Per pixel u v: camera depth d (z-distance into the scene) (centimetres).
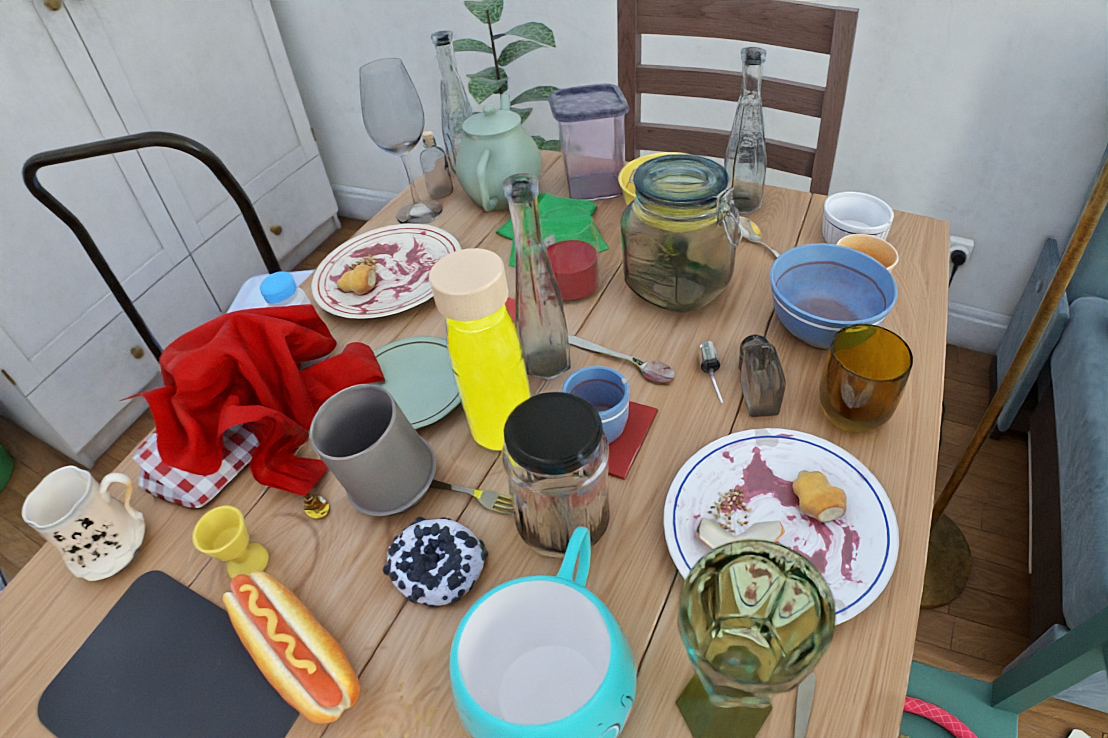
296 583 55.9
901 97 136.1
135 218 160.3
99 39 136.2
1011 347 148.4
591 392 64.9
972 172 140.1
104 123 144.0
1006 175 136.7
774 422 64.3
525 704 47.0
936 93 131.9
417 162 211.4
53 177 136.8
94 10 132.9
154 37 149.5
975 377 163.8
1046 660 61.1
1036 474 123.7
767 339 72.4
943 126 136.1
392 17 175.3
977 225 148.1
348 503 61.6
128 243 160.3
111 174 150.4
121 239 158.1
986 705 69.1
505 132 87.1
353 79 197.0
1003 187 138.9
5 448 174.1
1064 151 126.8
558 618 46.9
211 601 55.0
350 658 50.9
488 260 52.8
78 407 156.9
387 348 73.9
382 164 218.4
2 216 128.4
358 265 82.3
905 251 81.7
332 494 62.4
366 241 89.4
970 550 130.5
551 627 47.6
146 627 52.9
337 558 57.5
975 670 113.1
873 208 83.5
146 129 155.0
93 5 132.9
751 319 74.8
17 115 125.4
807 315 64.0
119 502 58.1
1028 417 140.6
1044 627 98.9
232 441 65.6
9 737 46.5
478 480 62.4
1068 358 115.9
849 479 57.0
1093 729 102.2
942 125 136.1
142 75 149.9
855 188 156.4
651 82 115.1
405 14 173.1
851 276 72.2
